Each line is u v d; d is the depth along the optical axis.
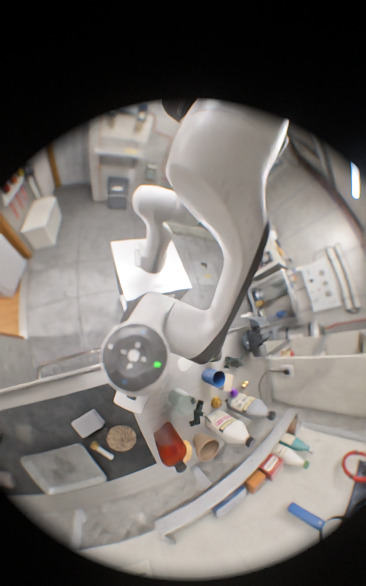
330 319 1.193
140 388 0.109
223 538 0.122
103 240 1.115
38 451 0.192
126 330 0.113
